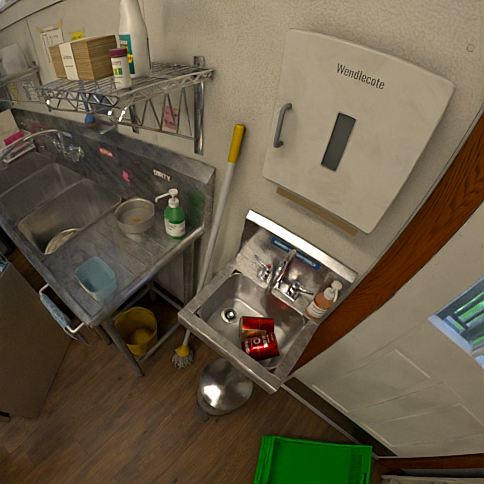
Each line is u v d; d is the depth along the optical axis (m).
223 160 0.700
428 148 0.299
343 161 0.370
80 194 1.228
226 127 0.608
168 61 0.553
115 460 1.279
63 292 0.816
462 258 0.355
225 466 1.230
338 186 0.410
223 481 1.186
